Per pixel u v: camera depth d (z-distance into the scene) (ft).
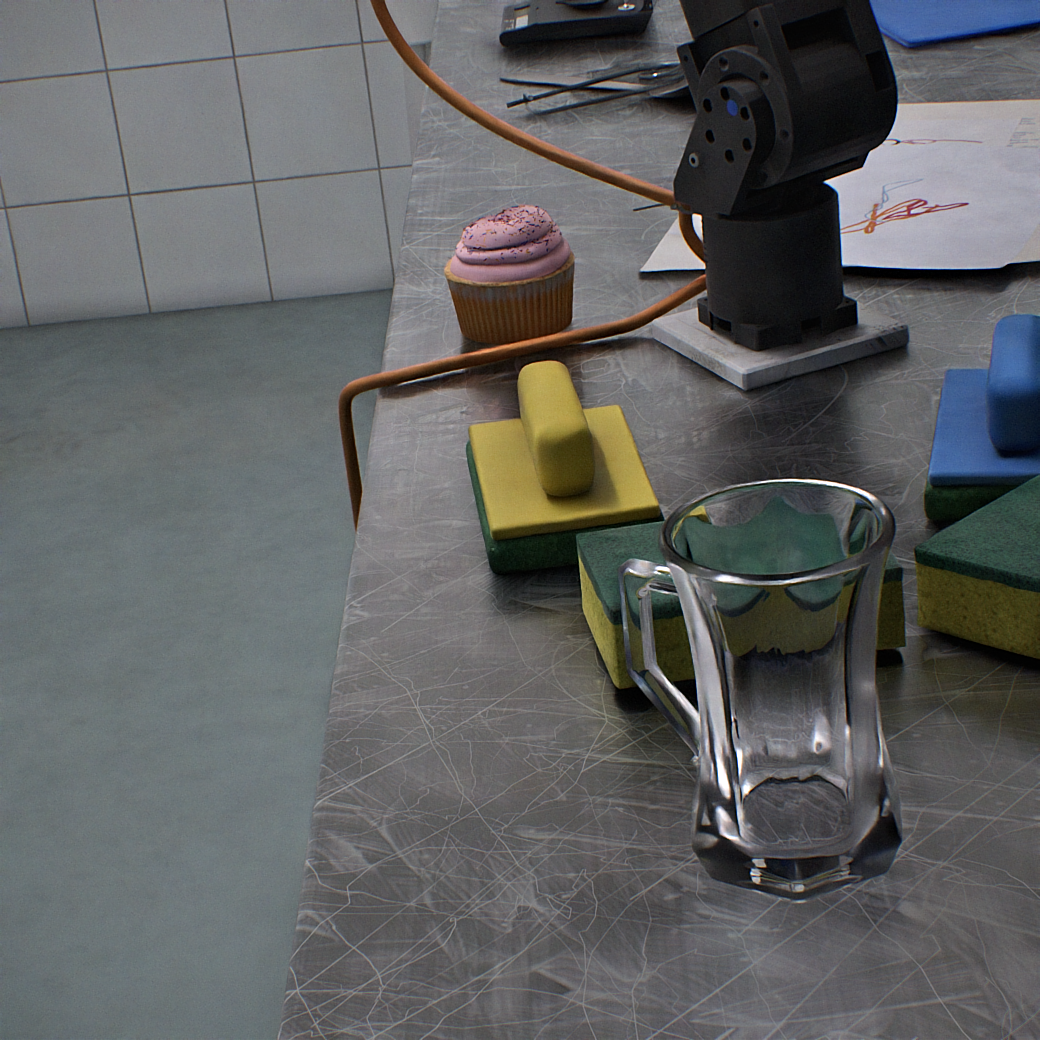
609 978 2.187
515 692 2.698
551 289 3.691
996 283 3.727
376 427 3.468
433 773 2.555
